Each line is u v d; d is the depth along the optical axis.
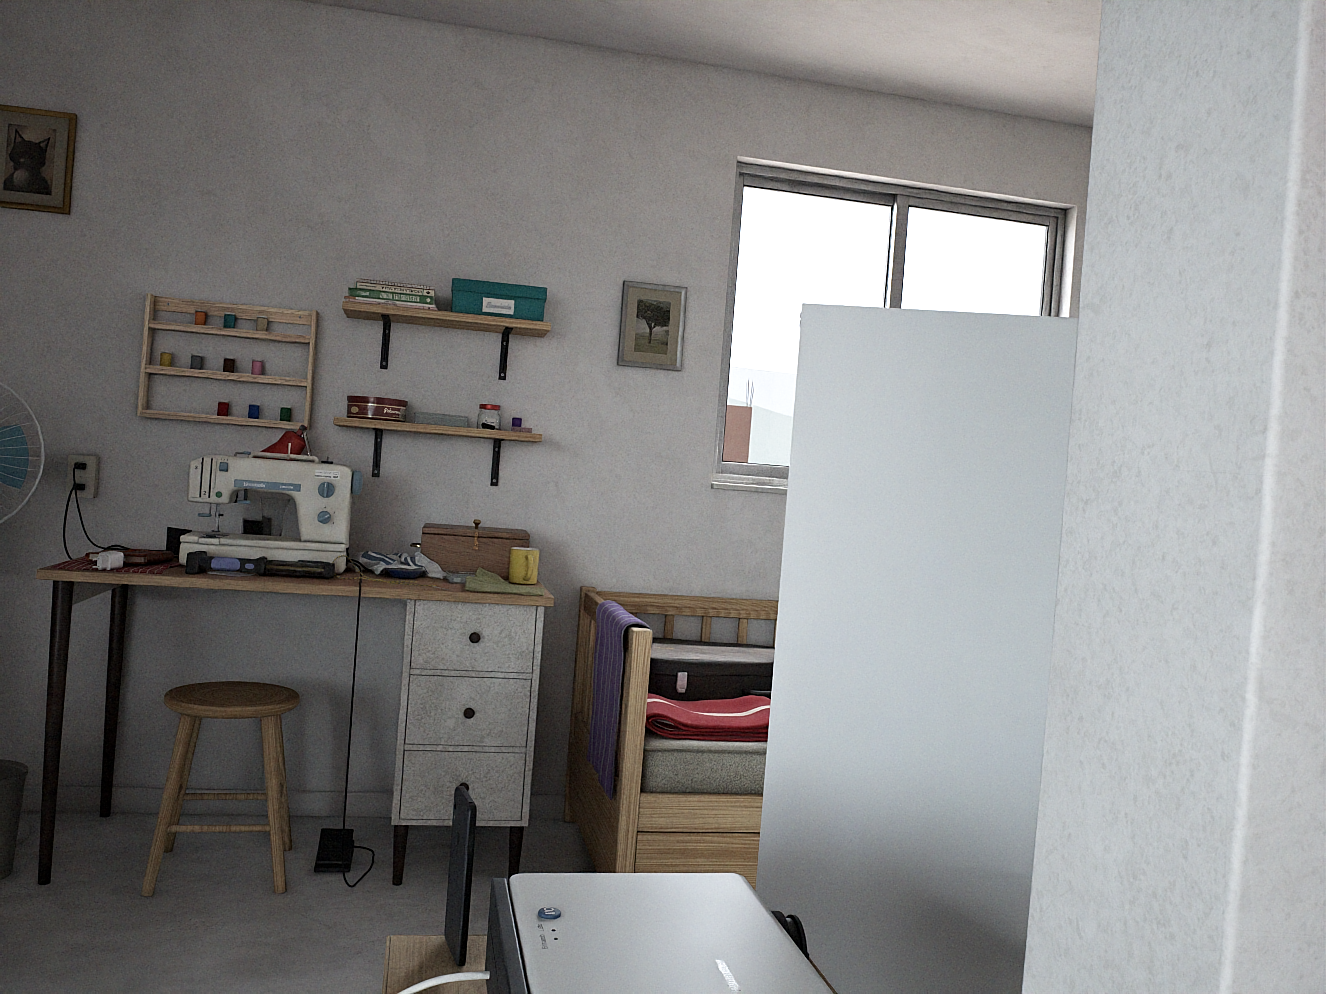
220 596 3.163
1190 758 0.476
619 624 2.643
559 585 3.368
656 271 3.406
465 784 2.731
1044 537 1.441
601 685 2.841
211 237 3.132
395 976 0.948
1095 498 0.559
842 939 1.481
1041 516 1.441
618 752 2.653
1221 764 0.458
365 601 3.248
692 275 3.430
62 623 2.553
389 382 3.246
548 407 3.347
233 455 3.160
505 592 2.756
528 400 3.333
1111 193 0.564
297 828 3.101
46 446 3.055
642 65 3.379
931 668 1.463
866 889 1.476
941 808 1.461
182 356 3.124
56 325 3.052
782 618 1.494
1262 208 0.458
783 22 3.065
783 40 3.190
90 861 2.732
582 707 3.348
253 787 3.195
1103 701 0.540
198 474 2.800
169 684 3.140
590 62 3.345
